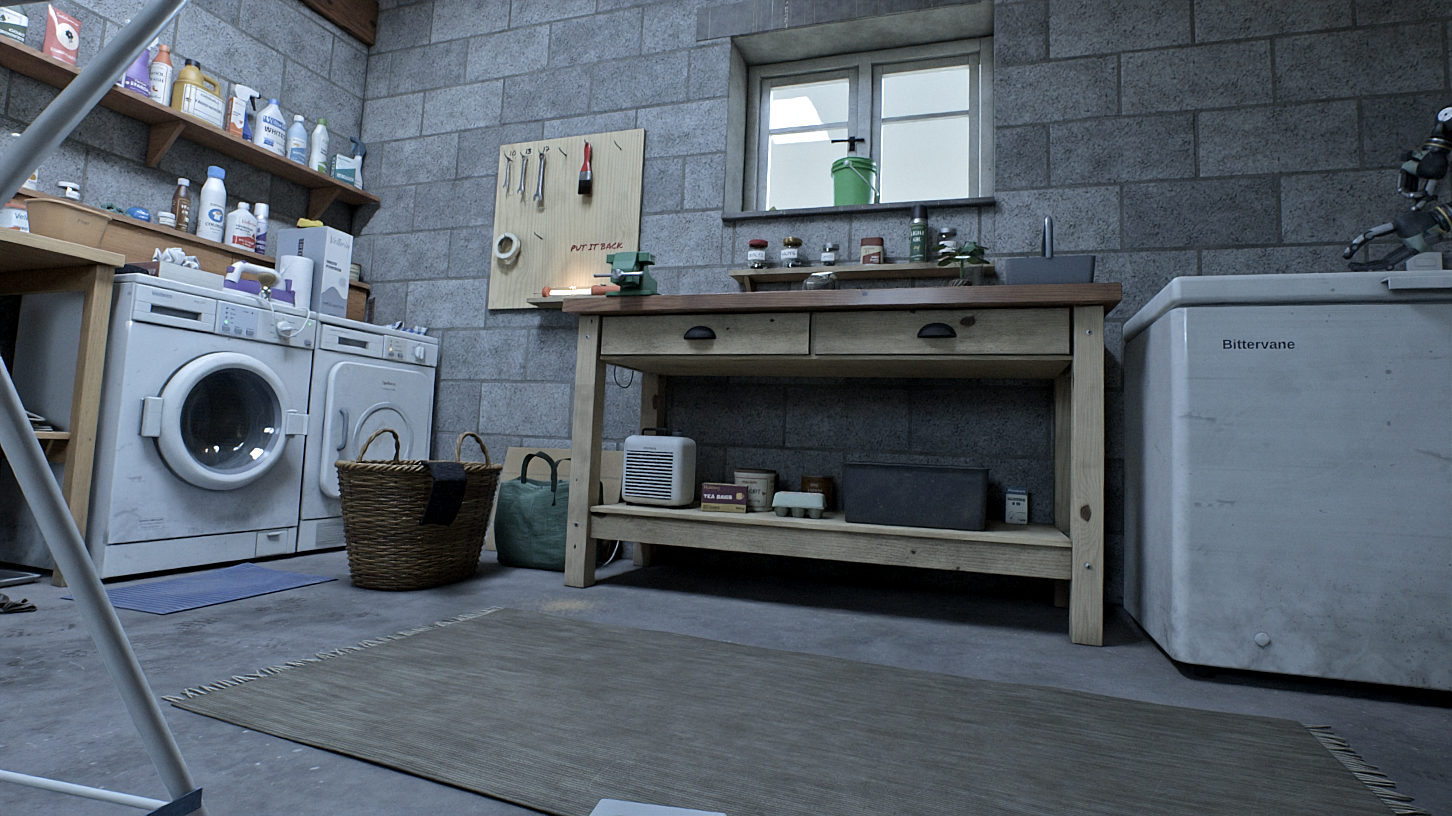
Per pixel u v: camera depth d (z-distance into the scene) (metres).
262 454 2.302
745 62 3.035
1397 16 2.135
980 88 2.759
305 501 2.501
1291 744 1.135
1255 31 2.257
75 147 2.332
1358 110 2.148
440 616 1.771
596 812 0.316
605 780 0.934
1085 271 1.801
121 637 0.456
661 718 1.152
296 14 3.102
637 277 2.158
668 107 2.915
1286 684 1.472
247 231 2.780
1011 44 2.501
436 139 3.291
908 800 0.907
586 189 2.929
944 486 1.977
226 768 0.920
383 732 1.042
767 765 0.996
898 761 1.027
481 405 3.072
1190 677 1.504
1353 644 1.388
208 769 0.914
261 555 2.338
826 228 2.655
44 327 2.083
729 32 2.854
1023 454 2.370
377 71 3.451
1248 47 2.260
